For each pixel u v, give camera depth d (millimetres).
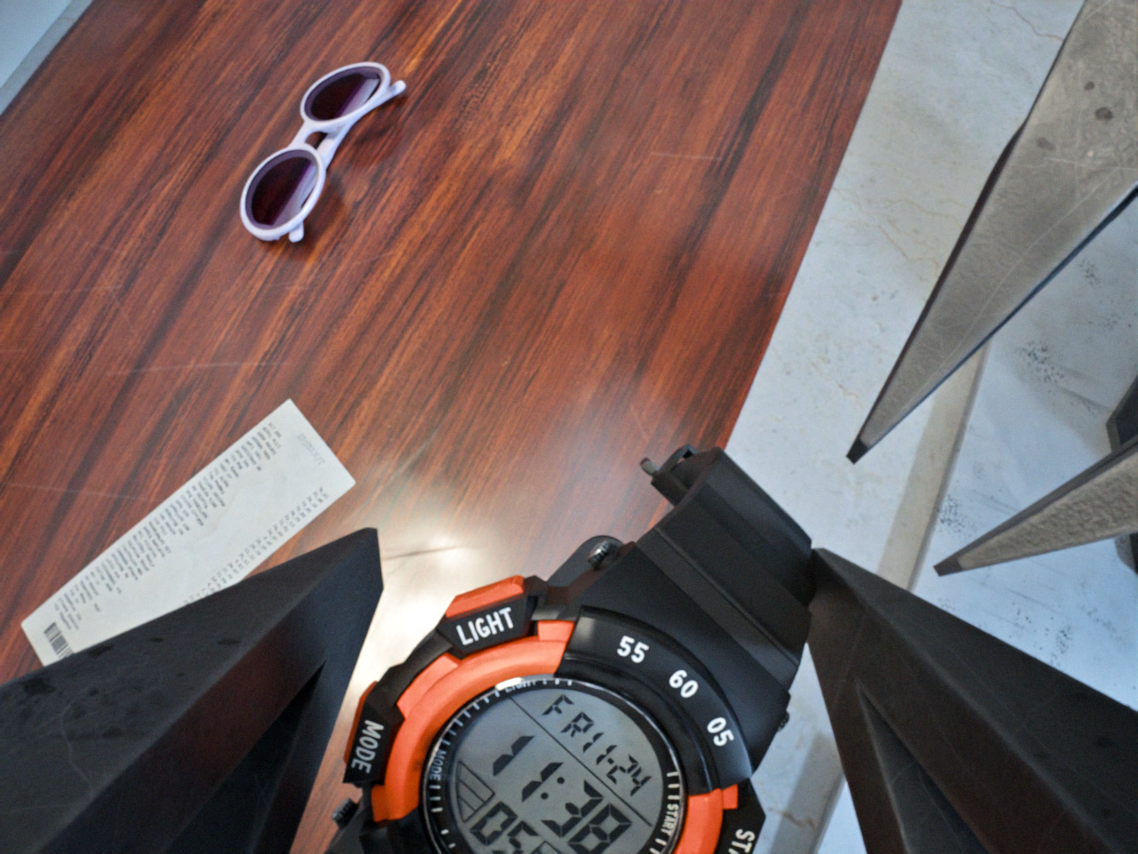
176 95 541
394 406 459
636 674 78
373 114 524
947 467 428
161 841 54
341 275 487
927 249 474
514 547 431
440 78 531
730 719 77
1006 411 427
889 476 433
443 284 481
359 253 491
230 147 523
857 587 84
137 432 463
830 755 391
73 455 461
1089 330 439
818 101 510
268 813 72
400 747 79
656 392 453
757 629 85
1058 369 433
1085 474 88
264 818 72
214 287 490
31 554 443
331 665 86
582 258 482
